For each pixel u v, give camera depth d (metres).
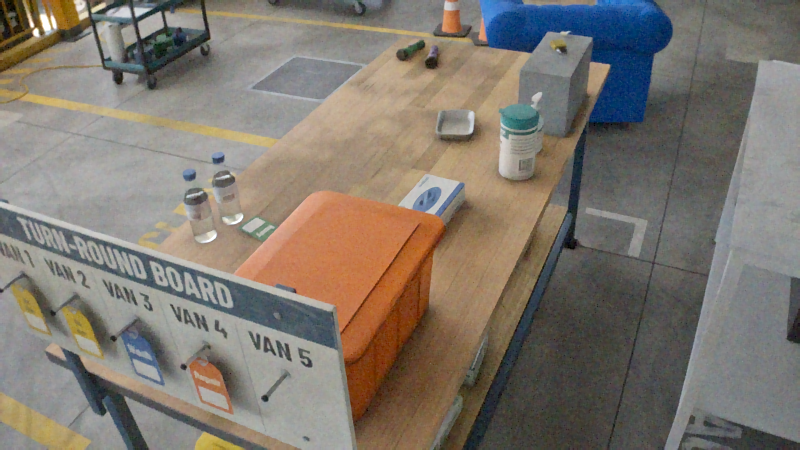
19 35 5.379
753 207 1.719
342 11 5.811
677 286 2.795
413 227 1.383
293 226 1.412
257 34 5.462
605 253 2.994
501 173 1.949
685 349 2.510
